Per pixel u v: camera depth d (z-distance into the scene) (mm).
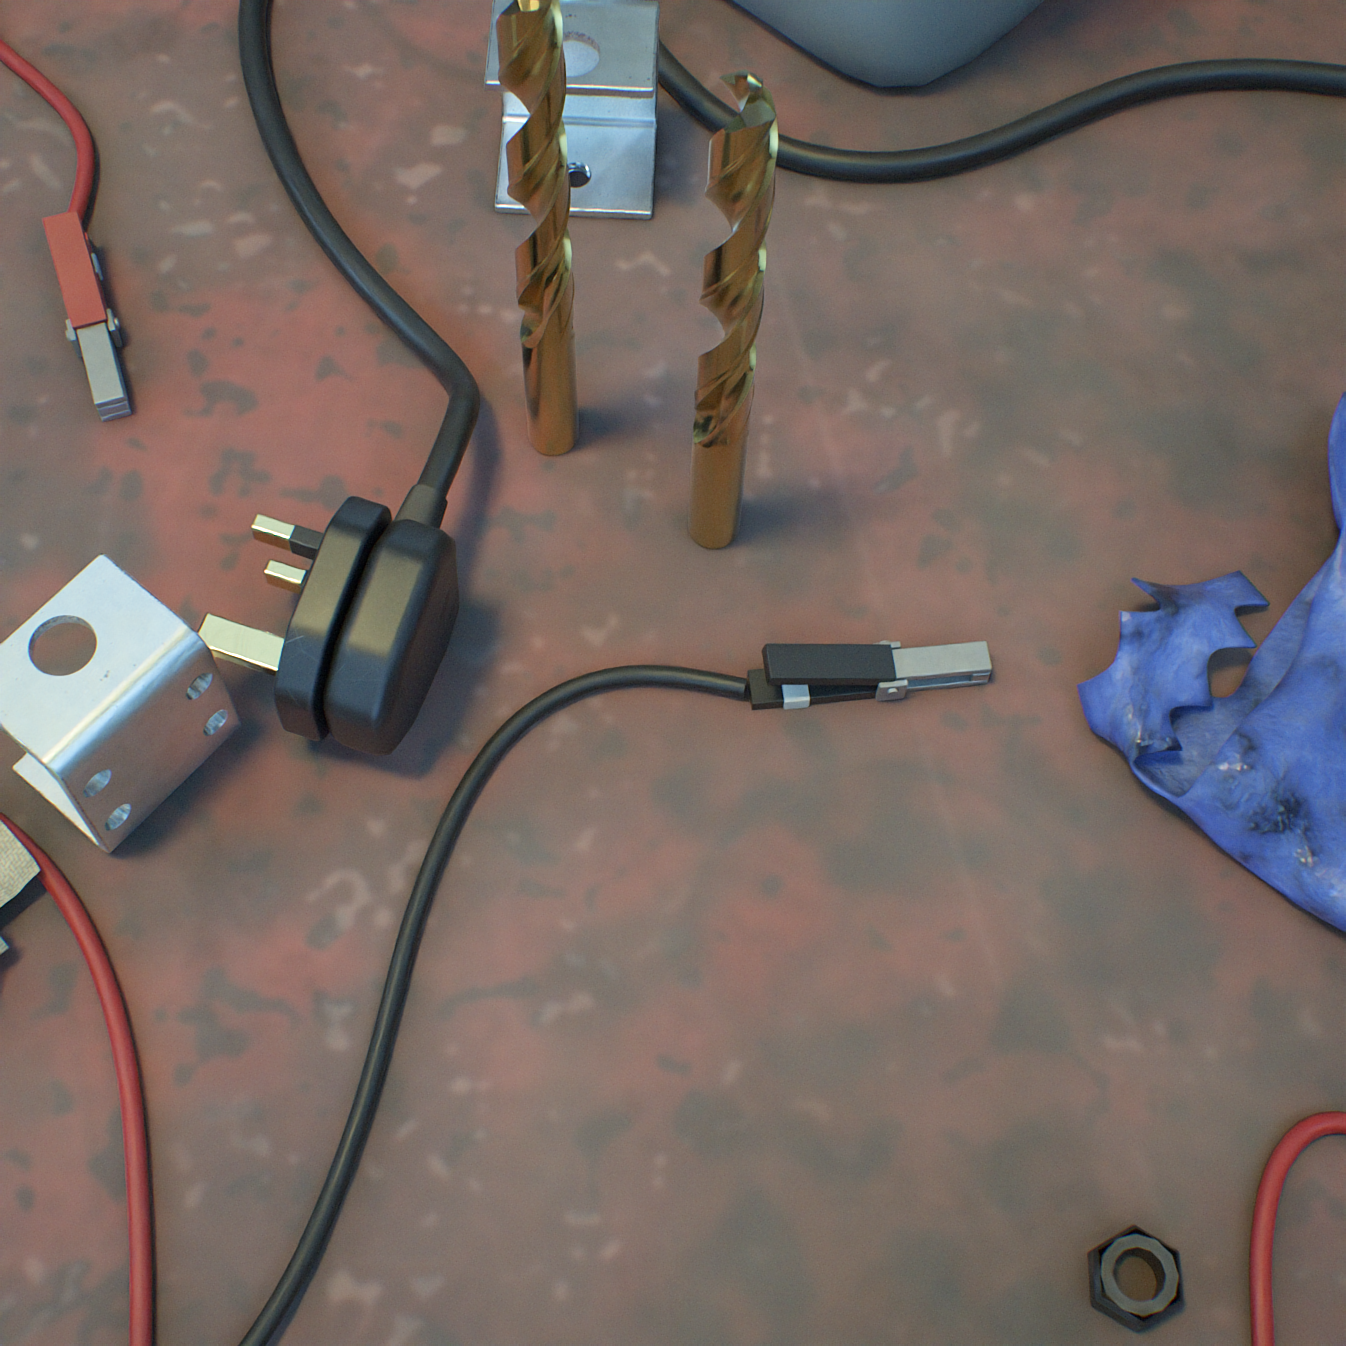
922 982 423
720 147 344
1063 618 461
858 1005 420
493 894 430
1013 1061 416
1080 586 465
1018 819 439
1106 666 456
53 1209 400
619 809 439
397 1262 396
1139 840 437
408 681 419
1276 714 431
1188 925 429
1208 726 445
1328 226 511
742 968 423
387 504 472
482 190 513
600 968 423
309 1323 391
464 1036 416
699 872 433
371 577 411
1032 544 469
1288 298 501
